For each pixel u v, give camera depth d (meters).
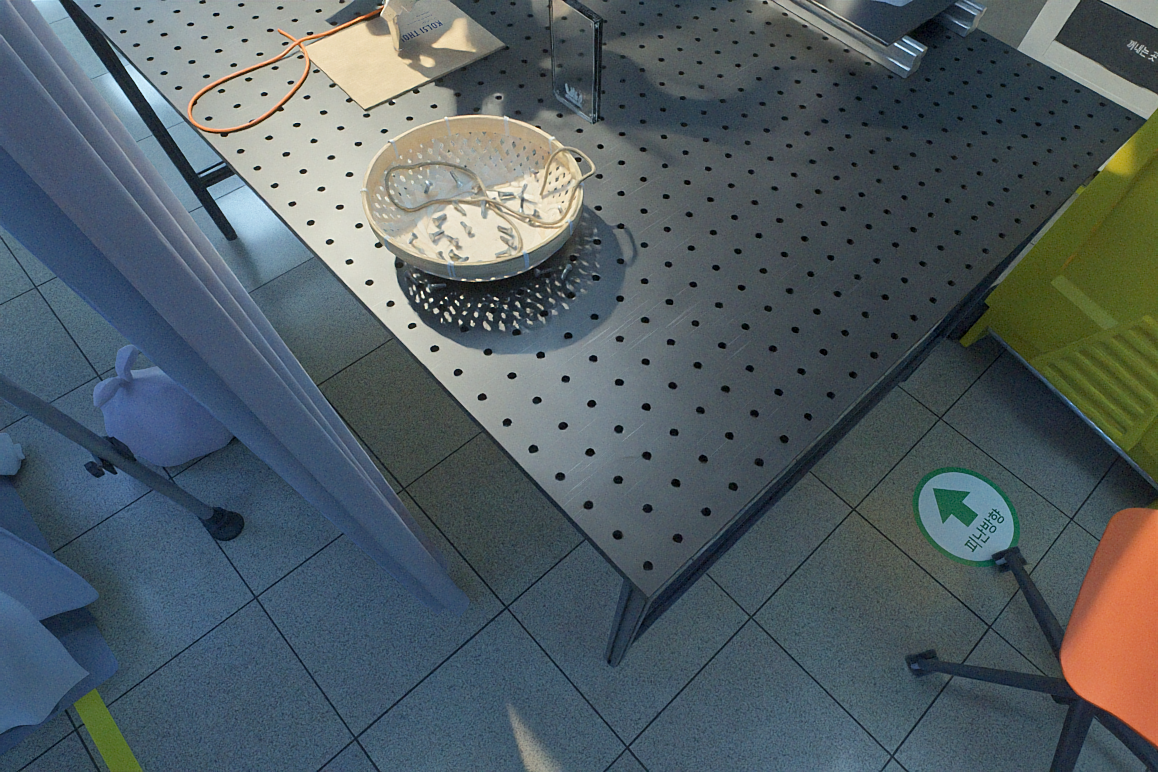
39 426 1.589
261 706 1.326
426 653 1.390
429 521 1.527
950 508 1.611
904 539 1.567
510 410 0.741
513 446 0.720
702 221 0.896
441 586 1.189
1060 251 1.423
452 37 1.054
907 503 1.612
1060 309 1.488
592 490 0.701
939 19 1.145
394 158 0.843
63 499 1.507
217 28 1.040
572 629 1.429
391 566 1.043
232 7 1.068
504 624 1.426
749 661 1.416
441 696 1.352
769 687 1.393
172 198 0.484
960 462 1.674
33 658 1.202
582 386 0.761
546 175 0.865
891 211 0.924
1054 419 1.751
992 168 0.978
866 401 1.485
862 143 0.990
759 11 1.141
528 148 0.884
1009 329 1.663
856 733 1.360
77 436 1.037
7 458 1.492
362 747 1.301
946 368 1.812
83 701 1.312
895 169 0.977
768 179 0.942
